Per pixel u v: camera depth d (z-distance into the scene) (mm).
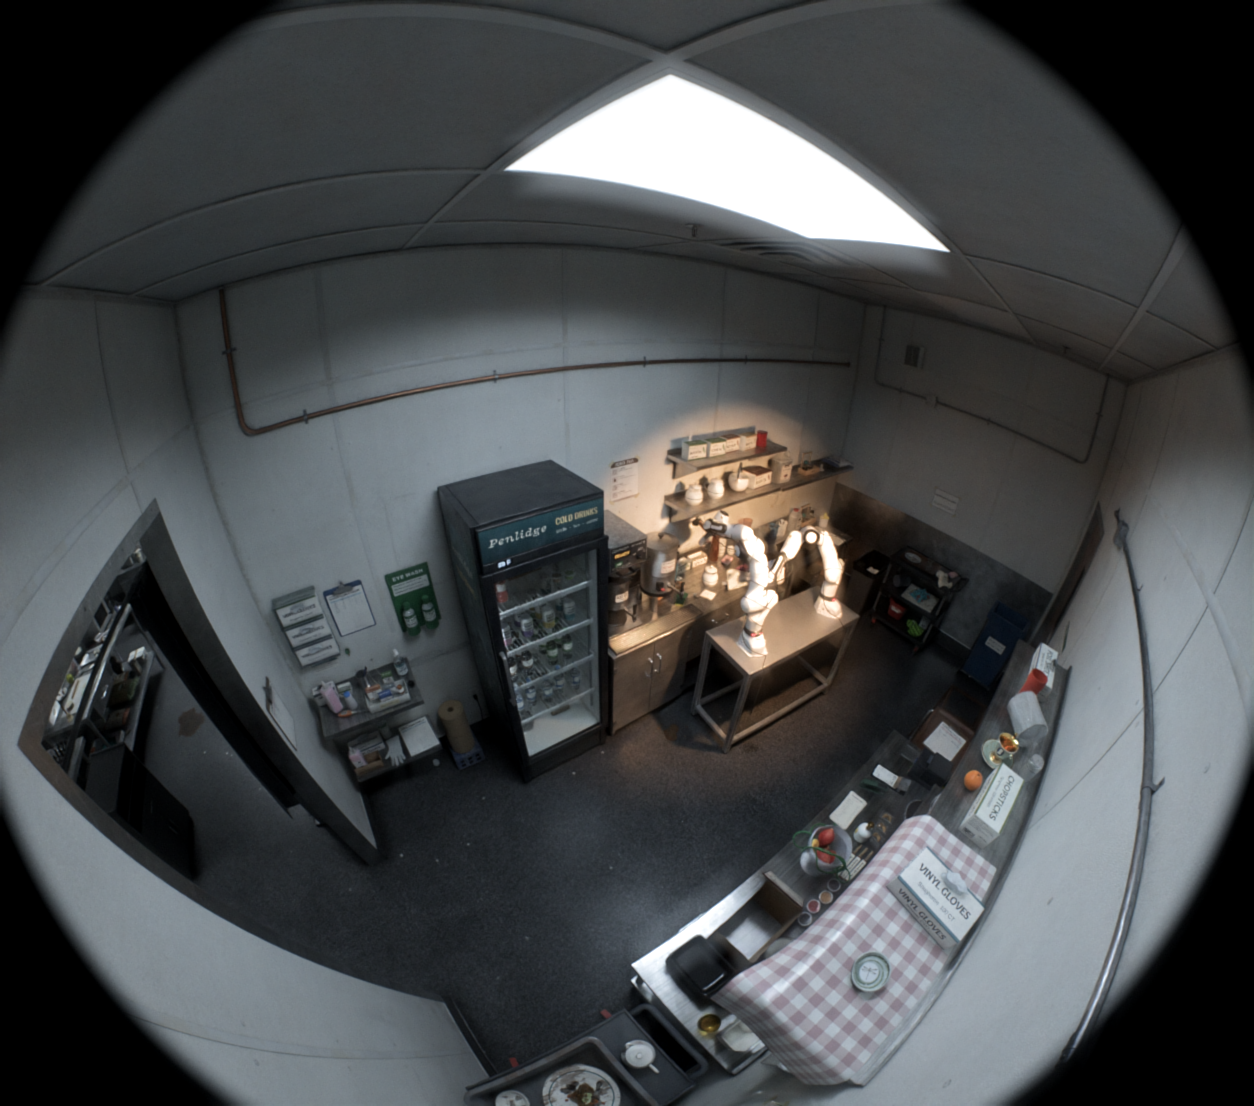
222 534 1516
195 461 1287
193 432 1284
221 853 1920
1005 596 3254
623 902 2161
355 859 2195
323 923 1766
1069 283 636
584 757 3064
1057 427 2418
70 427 428
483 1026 1446
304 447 1678
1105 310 667
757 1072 745
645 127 511
